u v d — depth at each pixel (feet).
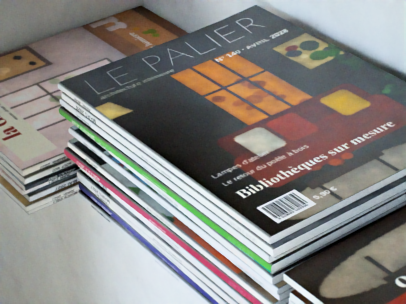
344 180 2.483
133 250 3.145
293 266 2.416
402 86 2.820
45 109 3.356
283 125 2.699
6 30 3.699
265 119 2.728
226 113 2.762
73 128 3.015
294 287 2.330
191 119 2.745
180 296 2.993
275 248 2.322
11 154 3.145
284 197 2.437
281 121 2.716
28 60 3.640
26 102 3.399
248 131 2.683
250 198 2.440
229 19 3.210
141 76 2.950
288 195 2.443
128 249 3.173
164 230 2.728
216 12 3.621
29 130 3.254
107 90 2.893
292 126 2.693
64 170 3.153
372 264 2.355
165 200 2.700
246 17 3.210
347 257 2.379
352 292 2.280
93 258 3.431
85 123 2.891
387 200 2.520
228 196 2.451
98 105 2.827
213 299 2.702
